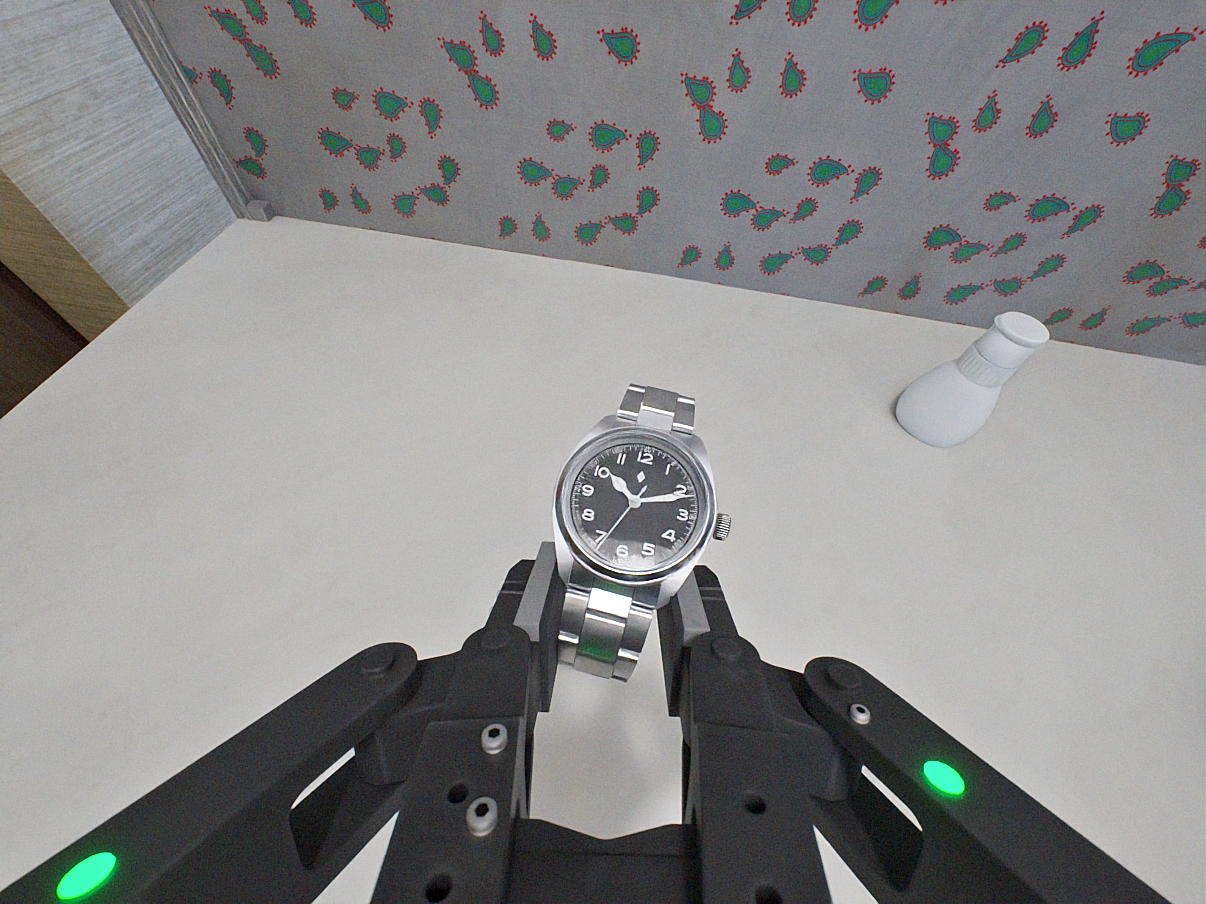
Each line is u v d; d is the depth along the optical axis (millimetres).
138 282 557
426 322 464
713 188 457
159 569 305
